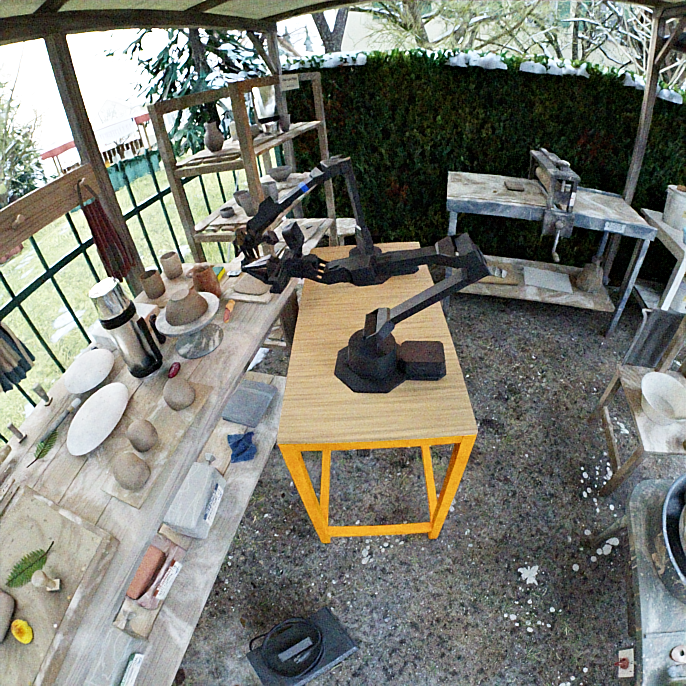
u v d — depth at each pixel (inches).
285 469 65.38
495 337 86.51
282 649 33.55
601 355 77.94
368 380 36.50
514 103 77.26
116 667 28.27
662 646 22.51
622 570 42.42
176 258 51.90
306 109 93.78
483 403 72.09
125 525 24.63
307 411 34.72
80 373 35.96
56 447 30.78
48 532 22.22
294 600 47.54
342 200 111.49
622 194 82.84
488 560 48.93
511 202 69.76
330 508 58.93
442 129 93.19
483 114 82.04
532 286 87.77
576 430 63.89
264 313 44.16
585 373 74.44
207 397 34.41
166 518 43.65
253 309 45.07
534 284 87.73
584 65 63.12
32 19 21.97
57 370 92.24
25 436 31.72
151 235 167.72
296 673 31.36
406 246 58.02
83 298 124.45
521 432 65.67
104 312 30.77
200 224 62.84
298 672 31.45
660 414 41.82
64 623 17.00
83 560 20.74
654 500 35.36
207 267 46.72
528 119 78.82
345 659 40.42
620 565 43.12
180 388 32.02
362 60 78.57
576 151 80.05
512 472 59.73
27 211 30.84
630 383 50.67
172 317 36.15
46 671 14.20
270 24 69.94
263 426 61.10
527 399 71.36
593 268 80.66
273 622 45.02
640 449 43.11
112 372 38.81
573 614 39.68
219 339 40.53
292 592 48.51
